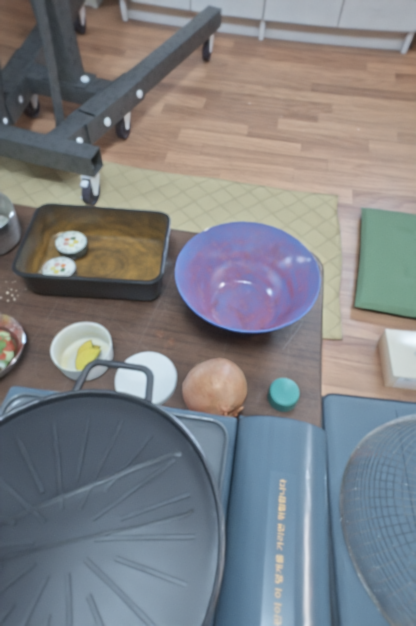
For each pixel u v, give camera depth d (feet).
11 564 1.075
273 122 4.928
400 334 3.072
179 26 6.213
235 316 1.968
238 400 1.550
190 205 4.031
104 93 4.170
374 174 4.438
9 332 1.856
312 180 4.345
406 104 5.248
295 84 5.440
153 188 4.147
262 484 1.268
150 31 6.076
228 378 1.532
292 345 1.907
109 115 4.100
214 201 4.080
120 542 1.105
